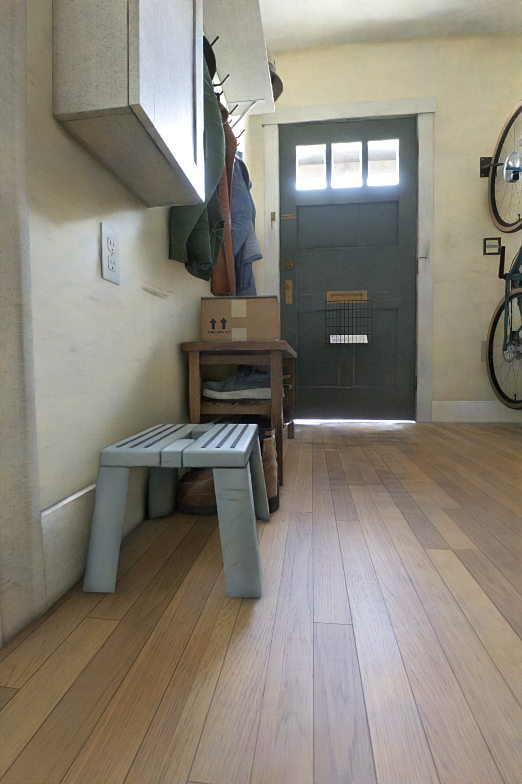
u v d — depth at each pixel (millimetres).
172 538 836
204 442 695
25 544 543
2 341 505
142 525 906
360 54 2470
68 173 662
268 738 373
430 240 2469
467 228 2454
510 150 2392
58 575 610
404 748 360
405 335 2546
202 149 949
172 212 1121
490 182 2383
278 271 2606
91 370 740
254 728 384
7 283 512
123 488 633
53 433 628
